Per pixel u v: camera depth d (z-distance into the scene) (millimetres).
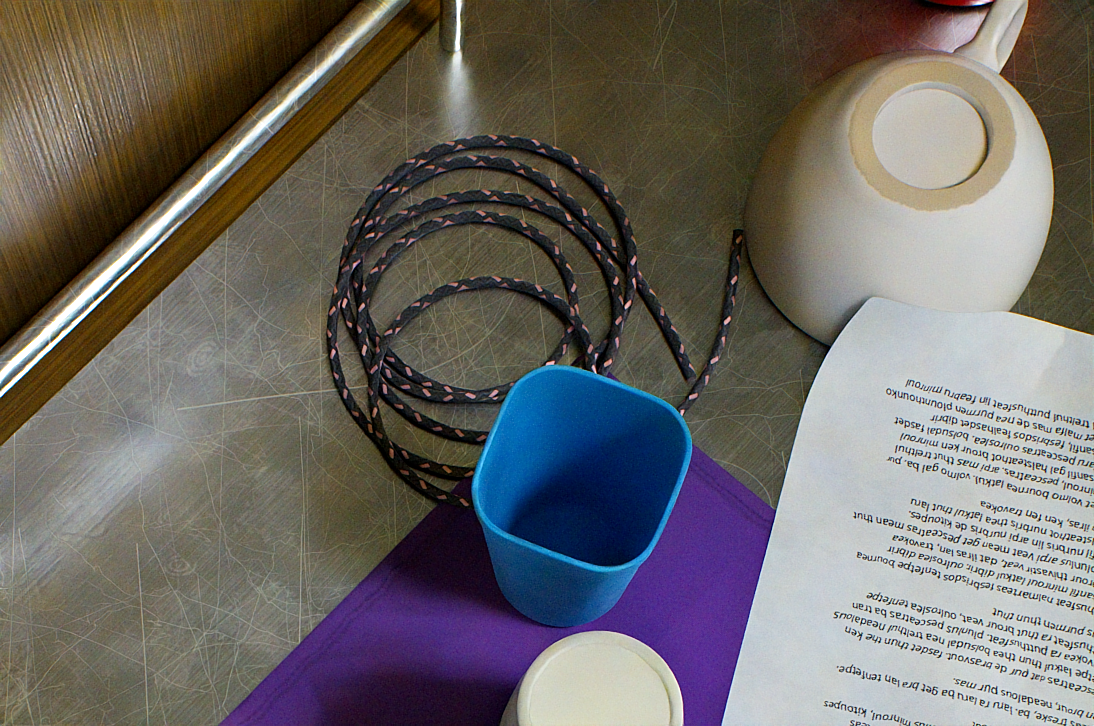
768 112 847
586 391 721
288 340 825
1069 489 807
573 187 840
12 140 736
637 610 796
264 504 808
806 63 852
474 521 805
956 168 773
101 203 817
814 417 815
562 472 779
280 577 801
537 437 752
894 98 780
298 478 811
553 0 859
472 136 842
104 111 771
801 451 812
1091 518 803
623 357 822
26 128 738
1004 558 801
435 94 850
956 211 765
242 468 812
